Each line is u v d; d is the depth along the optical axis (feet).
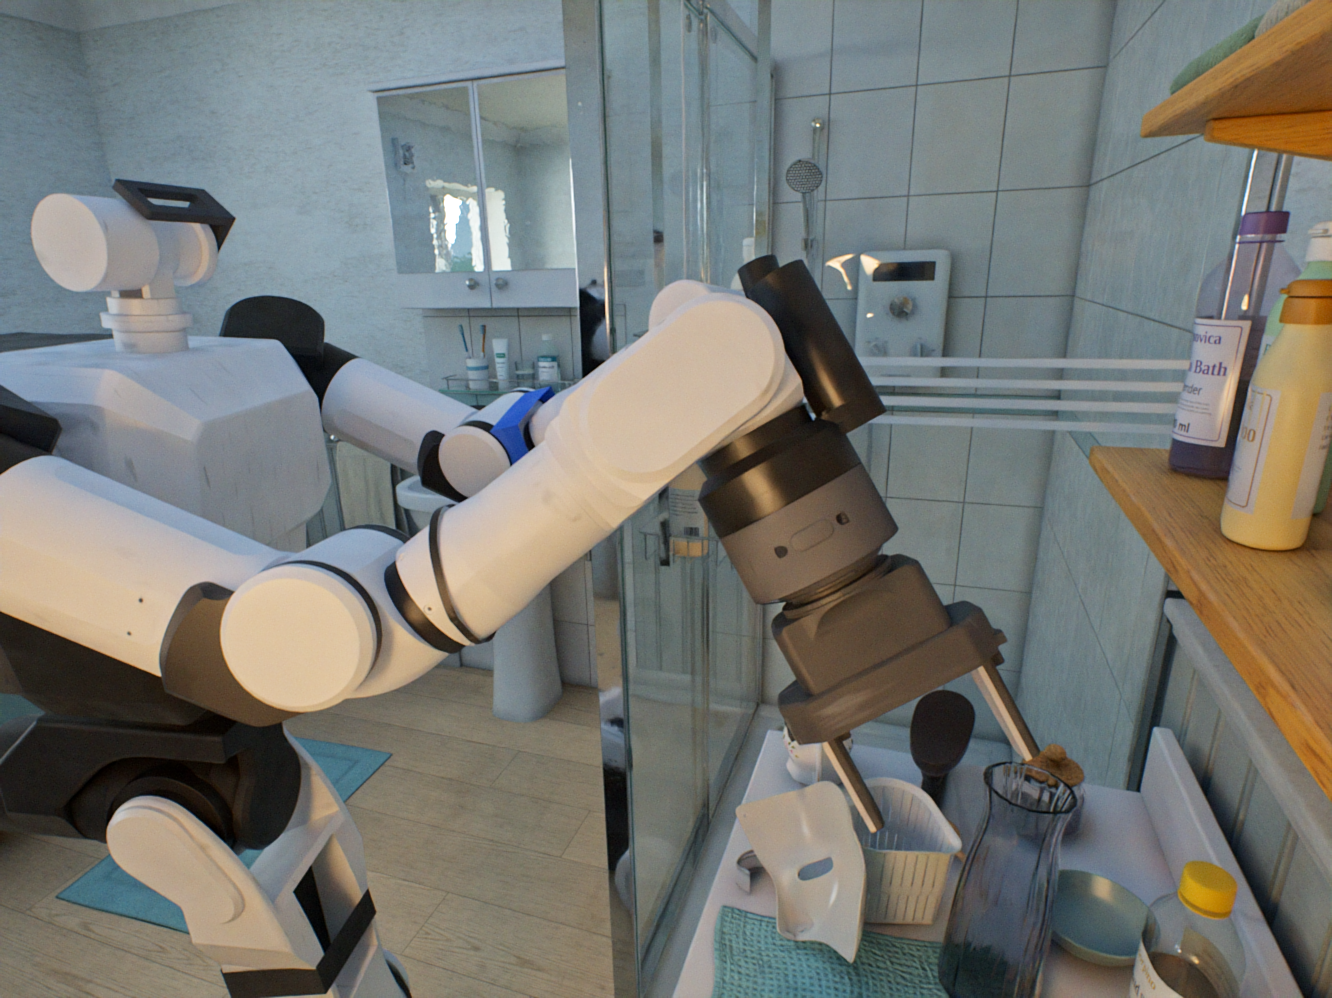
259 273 9.038
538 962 5.601
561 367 8.063
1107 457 2.416
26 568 1.339
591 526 1.385
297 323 2.680
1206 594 1.461
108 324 1.968
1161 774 2.772
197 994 5.436
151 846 2.266
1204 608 1.463
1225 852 2.293
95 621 1.356
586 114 3.351
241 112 8.461
